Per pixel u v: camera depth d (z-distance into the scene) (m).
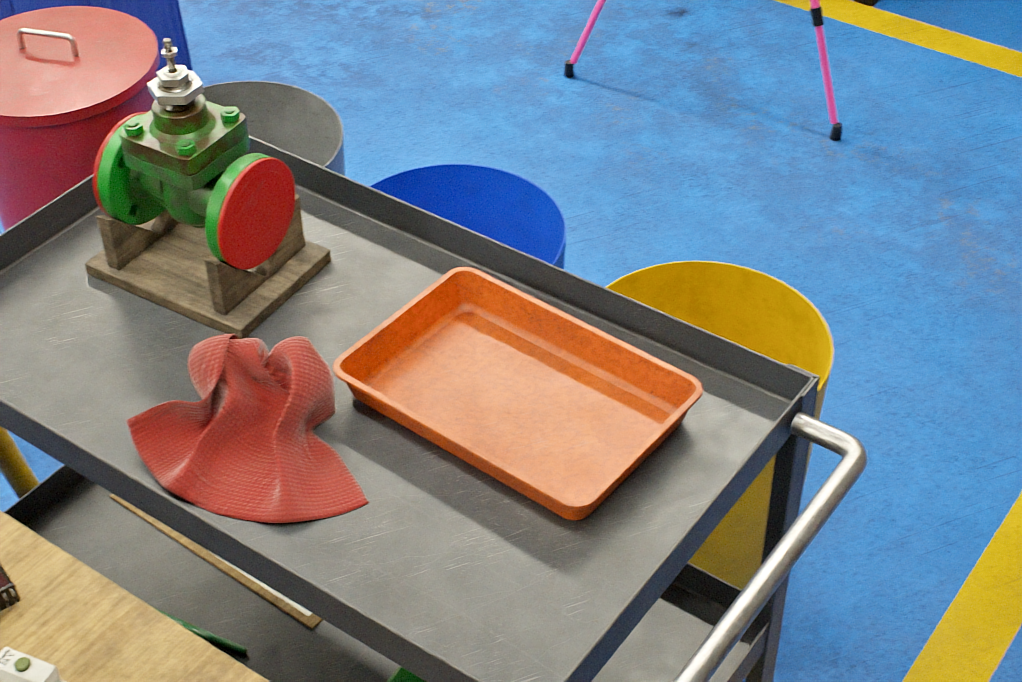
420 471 1.396
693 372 1.488
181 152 1.462
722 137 3.214
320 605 1.261
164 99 1.460
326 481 1.386
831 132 3.188
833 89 3.344
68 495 1.842
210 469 1.393
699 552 2.093
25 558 1.260
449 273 1.545
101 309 1.574
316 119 2.543
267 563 1.276
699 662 1.200
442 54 3.481
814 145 3.186
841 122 3.248
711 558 2.103
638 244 2.948
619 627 1.229
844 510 2.431
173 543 1.783
